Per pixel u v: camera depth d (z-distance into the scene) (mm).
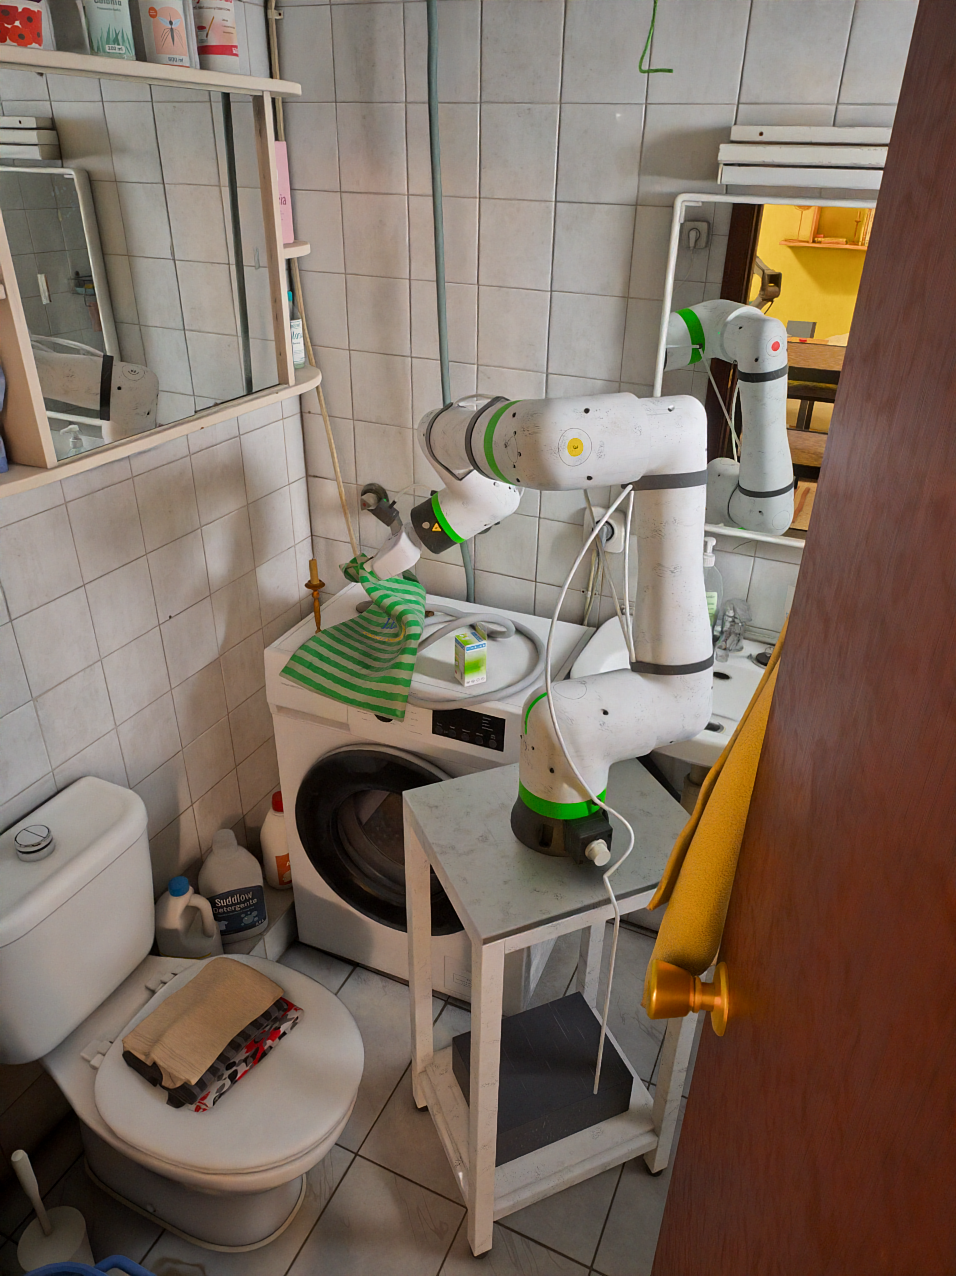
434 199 1626
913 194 480
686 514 1235
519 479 1198
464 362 1798
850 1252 416
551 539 1894
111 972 1567
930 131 461
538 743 1257
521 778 1326
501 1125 1556
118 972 1589
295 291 1870
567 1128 1628
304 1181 1704
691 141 1458
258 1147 1331
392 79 1611
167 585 1738
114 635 1638
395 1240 1618
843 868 487
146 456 1614
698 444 1215
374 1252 1600
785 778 656
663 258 1555
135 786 1781
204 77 1337
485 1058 1315
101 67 1173
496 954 1213
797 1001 558
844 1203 431
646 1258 1601
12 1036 1418
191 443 1713
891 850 414
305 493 2102
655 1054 1966
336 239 1795
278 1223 1617
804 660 631
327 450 2033
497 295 1707
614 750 1270
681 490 1222
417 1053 1735
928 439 418
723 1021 802
